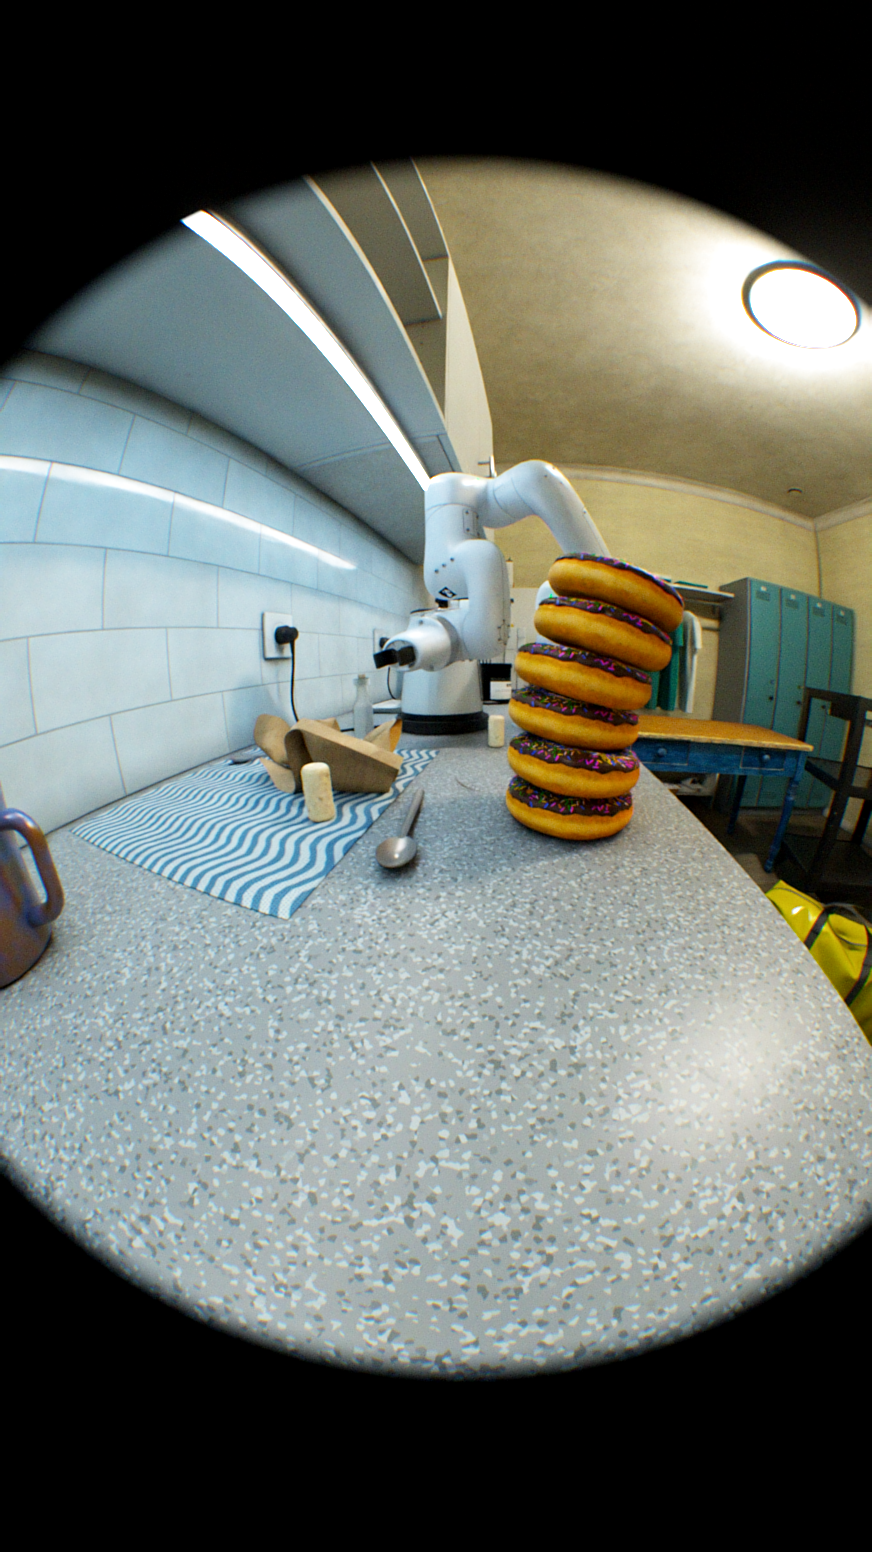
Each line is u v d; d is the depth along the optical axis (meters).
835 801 1.006
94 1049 0.059
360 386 0.289
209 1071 0.074
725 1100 0.062
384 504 0.741
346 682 0.877
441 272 0.263
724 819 2.234
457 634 0.456
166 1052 0.075
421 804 0.315
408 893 0.191
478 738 0.578
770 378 0.566
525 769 0.241
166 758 0.373
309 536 0.624
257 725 0.371
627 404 1.227
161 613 0.332
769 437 1.023
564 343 0.836
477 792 0.343
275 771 0.350
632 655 0.197
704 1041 0.088
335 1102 0.076
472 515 0.432
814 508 1.515
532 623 1.803
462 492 0.412
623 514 2.193
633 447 1.675
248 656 0.519
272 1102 0.071
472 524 0.436
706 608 2.284
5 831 0.079
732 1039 0.084
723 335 0.454
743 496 1.838
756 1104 0.056
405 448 0.471
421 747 0.520
